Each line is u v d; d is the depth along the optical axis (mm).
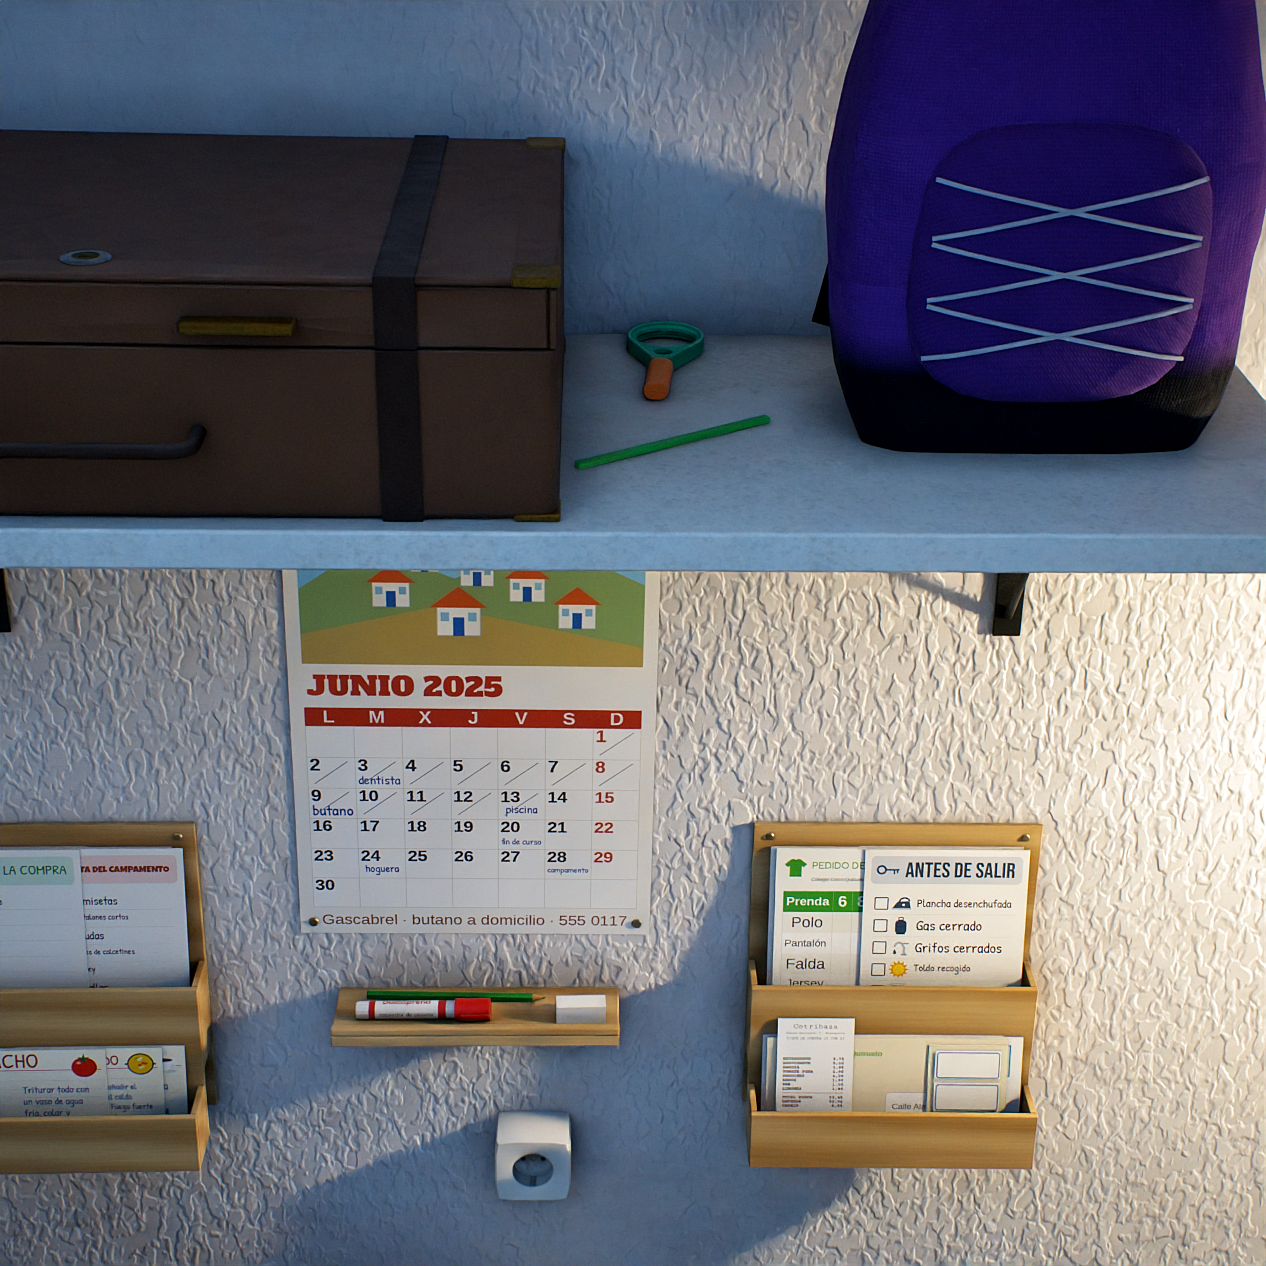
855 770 1902
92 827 1906
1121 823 1931
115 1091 1965
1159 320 1425
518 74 1626
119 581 1807
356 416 1338
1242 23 1375
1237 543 1370
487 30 1611
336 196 1463
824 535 1362
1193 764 1905
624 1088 2053
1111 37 1367
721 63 1625
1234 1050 2043
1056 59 1370
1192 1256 2153
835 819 1924
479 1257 2140
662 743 1886
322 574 1806
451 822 1916
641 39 1616
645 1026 2021
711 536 1361
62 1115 1969
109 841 1912
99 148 1565
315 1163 2085
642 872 1944
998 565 1373
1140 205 1389
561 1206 2114
